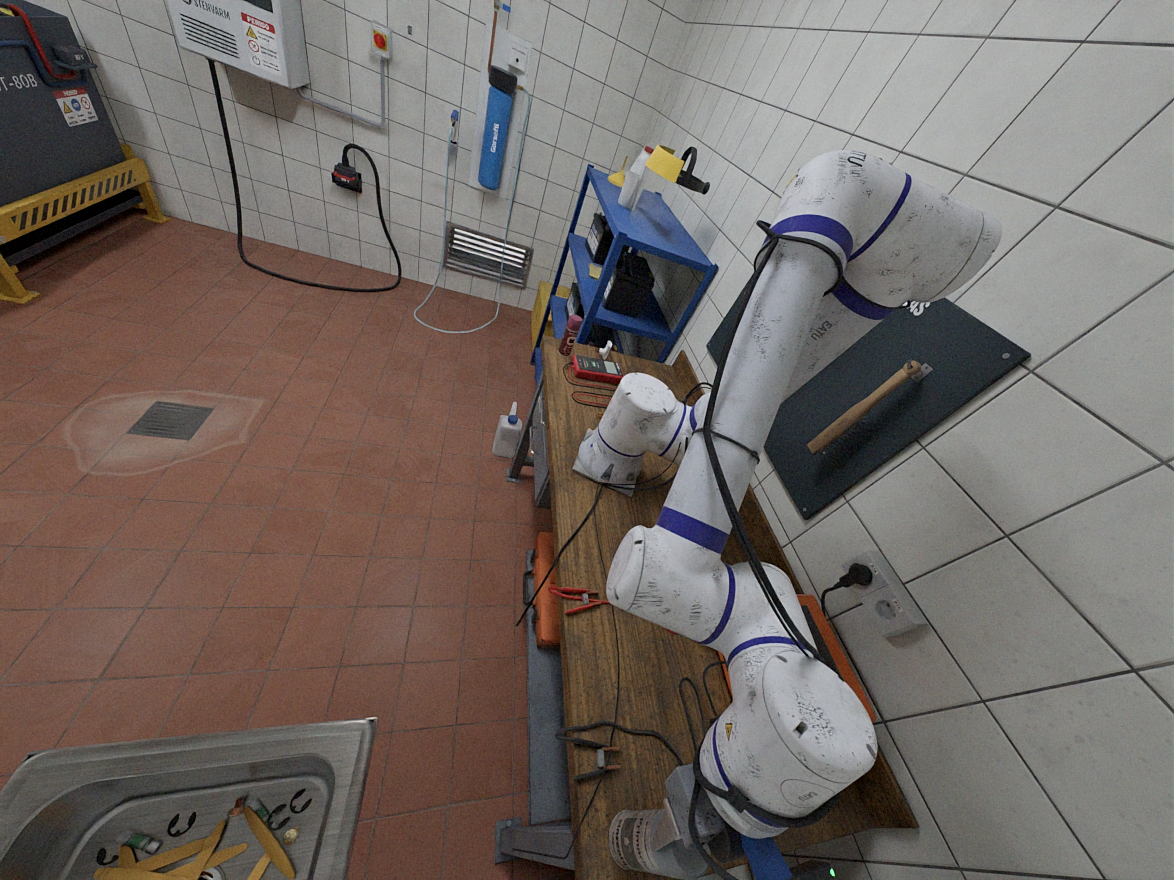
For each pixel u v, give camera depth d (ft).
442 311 9.647
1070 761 1.853
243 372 6.490
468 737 4.335
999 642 2.131
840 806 2.518
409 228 9.248
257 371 6.598
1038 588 2.025
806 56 4.184
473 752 4.265
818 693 1.168
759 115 4.797
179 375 6.058
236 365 6.534
